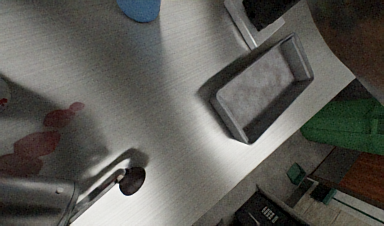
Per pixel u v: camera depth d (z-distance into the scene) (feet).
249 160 0.658
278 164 4.895
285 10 0.508
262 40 0.617
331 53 0.907
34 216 0.241
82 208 0.330
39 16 0.368
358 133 3.636
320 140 4.807
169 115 0.507
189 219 0.546
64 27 0.389
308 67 0.677
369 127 3.450
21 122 0.360
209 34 0.563
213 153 0.582
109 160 0.437
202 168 0.563
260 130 0.587
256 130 0.607
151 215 0.490
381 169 4.521
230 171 0.617
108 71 0.431
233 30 0.607
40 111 0.373
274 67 0.691
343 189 4.496
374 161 4.851
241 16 0.570
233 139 0.620
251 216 3.704
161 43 0.491
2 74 0.345
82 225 0.414
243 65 0.632
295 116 0.781
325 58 0.882
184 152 0.532
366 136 3.501
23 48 0.358
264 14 0.534
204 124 0.563
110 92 0.434
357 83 5.231
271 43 0.697
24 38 0.358
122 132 0.450
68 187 0.319
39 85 0.371
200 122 0.556
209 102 0.569
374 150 3.576
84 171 0.413
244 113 0.624
